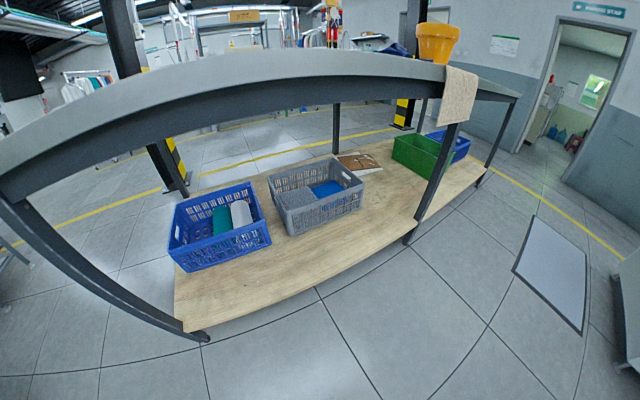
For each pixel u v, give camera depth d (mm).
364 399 404
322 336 611
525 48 1291
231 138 2439
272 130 2599
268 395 422
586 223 778
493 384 324
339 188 956
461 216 1095
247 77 179
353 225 828
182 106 183
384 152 1435
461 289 693
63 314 431
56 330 348
